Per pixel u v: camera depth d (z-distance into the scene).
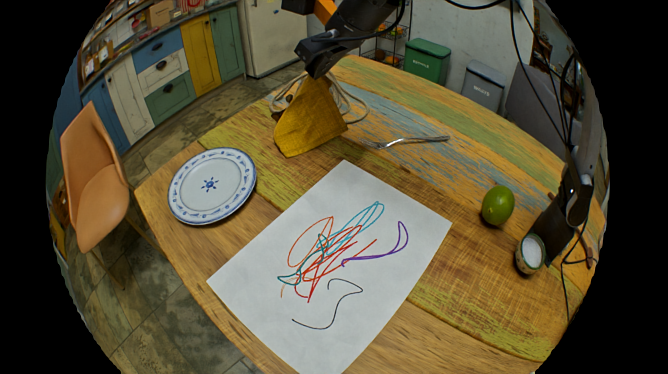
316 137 0.461
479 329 0.242
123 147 1.541
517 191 0.392
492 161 0.446
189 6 1.570
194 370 0.728
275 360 0.239
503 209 0.307
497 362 0.196
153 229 0.356
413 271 0.313
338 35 0.287
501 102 1.716
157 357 0.718
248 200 0.397
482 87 1.479
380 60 2.179
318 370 0.231
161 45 1.385
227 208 0.370
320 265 0.325
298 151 0.461
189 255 0.330
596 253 0.227
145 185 0.422
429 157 0.453
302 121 0.445
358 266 0.323
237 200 0.379
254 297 0.294
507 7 1.077
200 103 2.068
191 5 1.571
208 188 0.406
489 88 1.441
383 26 1.934
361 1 0.234
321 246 0.343
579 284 0.214
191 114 1.994
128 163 1.622
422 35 1.859
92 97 1.049
